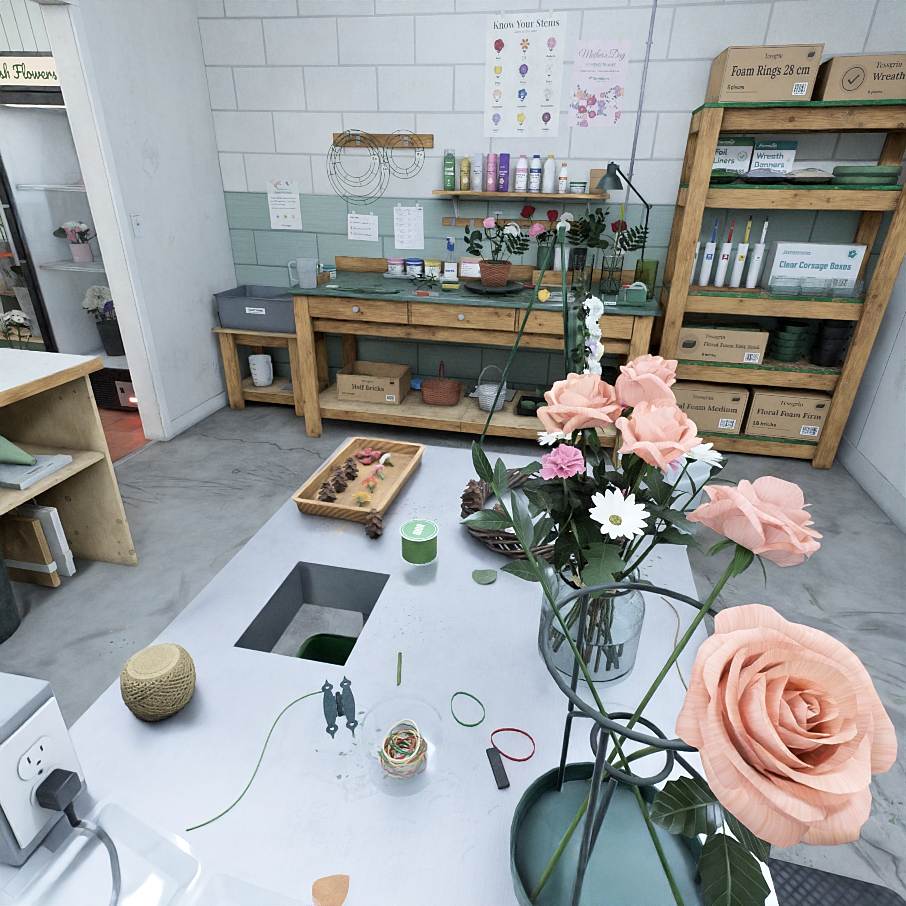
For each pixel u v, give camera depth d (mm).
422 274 3714
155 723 686
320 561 972
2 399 1724
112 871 539
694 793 317
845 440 3405
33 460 2033
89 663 1945
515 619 854
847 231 3199
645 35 3029
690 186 2915
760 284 3391
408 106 3390
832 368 3218
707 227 3327
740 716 271
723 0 2912
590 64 3122
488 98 3281
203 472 3173
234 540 2596
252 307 3665
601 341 3044
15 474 1978
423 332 3227
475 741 670
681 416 581
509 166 3408
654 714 709
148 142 3154
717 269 3182
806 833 261
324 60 3385
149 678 661
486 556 994
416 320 3163
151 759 644
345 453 1292
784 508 433
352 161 3579
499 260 3301
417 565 966
